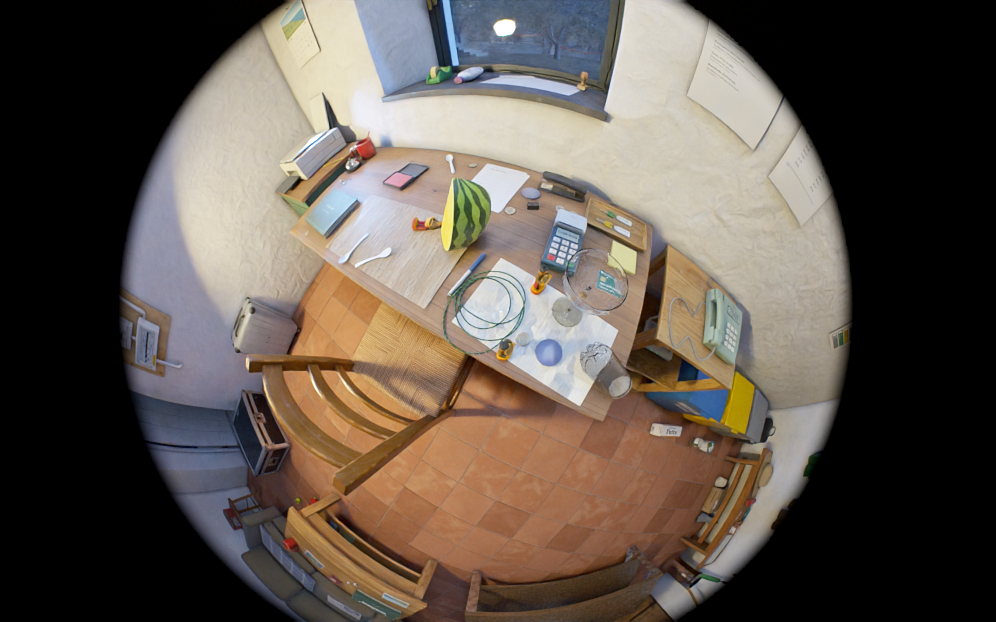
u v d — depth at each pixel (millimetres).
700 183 285
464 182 318
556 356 395
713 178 242
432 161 651
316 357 531
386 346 719
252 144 410
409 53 372
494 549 712
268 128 439
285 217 938
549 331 419
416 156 678
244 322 754
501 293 454
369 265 504
